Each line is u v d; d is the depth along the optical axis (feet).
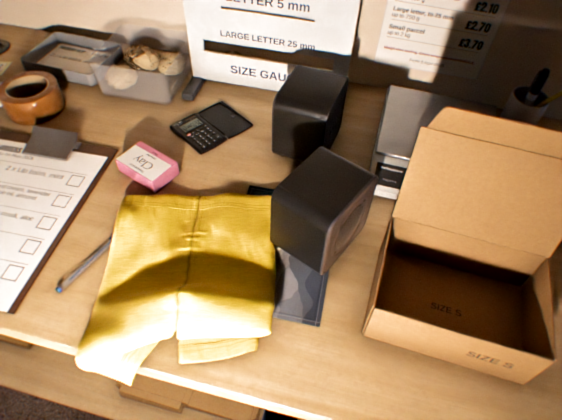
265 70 2.760
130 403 3.560
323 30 2.475
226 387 1.680
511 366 1.640
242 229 2.119
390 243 2.068
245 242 2.075
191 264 1.975
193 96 2.802
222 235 2.083
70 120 2.655
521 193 1.687
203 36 2.676
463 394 1.694
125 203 2.169
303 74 2.331
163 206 2.190
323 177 1.839
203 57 2.790
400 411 1.646
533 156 1.591
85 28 3.235
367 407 1.651
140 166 2.297
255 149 2.548
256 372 1.722
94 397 3.578
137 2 2.972
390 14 2.618
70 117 2.673
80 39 3.124
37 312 1.846
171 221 2.145
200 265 1.975
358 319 1.884
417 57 2.779
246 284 1.911
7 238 2.071
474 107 2.674
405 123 2.547
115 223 2.075
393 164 2.360
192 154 2.502
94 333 1.688
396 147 2.409
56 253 2.040
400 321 1.650
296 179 1.825
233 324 1.725
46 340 1.771
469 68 2.748
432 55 2.745
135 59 2.774
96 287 1.934
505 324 1.883
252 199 2.246
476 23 2.534
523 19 2.460
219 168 2.437
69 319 1.832
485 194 1.735
